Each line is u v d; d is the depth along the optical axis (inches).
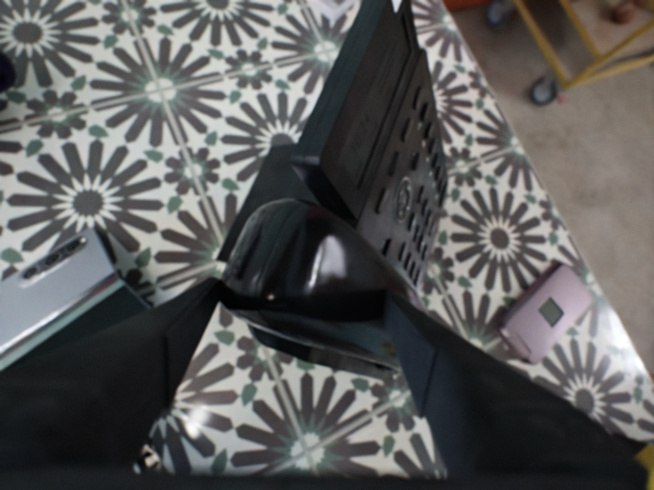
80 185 11.13
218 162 12.26
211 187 12.00
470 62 15.84
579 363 13.41
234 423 10.47
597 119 64.07
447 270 13.15
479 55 61.63
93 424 2.09
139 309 9.69
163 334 3.17
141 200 11.41
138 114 12.06
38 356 8.68
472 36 62.35
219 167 12.23
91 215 10.99
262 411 10.71
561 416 2.40
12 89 11.38
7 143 10.97
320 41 14.38
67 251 10.13
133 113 12.03
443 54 15.61
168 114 12.29
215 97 12.81
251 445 10.43
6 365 8.37
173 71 12.70
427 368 3.49
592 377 13.38
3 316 9.08
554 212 14.85
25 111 11.30
